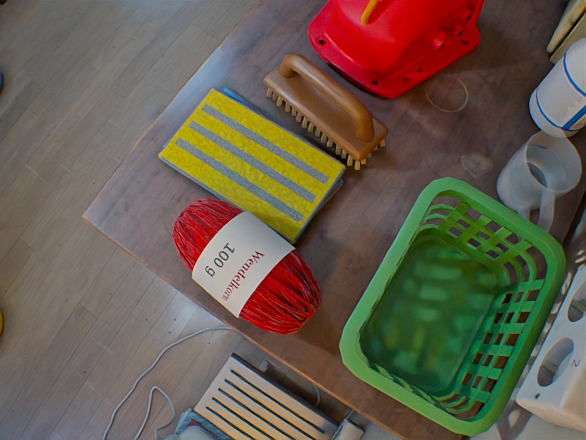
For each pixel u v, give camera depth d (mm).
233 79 534
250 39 548
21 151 1410
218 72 537
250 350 1249
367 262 478
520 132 514
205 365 1239
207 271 406
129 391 1220
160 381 1228
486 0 565
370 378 353
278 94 494
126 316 1274
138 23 1530
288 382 1226
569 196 494
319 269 476
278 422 1008
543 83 482
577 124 471
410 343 453
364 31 482
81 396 1215
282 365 1238
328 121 479
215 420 1009
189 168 491
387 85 519
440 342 453
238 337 1258
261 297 398
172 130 518
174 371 1235
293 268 411
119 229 489
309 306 406
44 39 1526
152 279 1300
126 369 1236
